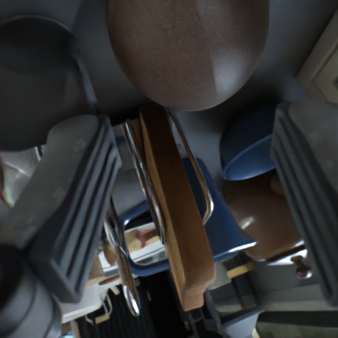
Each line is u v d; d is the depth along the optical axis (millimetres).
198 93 101
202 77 94
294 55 211
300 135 55
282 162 62
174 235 130
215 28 84
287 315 689
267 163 288
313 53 210
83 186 54
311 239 50
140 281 1423
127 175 287
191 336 1931
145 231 488
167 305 2000
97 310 1511
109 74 164
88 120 66
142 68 97
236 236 259
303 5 170
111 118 199
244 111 240
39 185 53
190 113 229
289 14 173
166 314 1973
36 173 56
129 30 91
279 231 353
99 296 272
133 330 1476
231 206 389
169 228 150
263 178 378
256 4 89
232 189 400
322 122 55
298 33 191
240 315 742
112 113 195
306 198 52
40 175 55
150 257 758
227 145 237
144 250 579
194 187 275
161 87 101
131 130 179
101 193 61
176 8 82
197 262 122
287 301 657
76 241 50
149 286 1415
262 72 215
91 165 58
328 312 535
